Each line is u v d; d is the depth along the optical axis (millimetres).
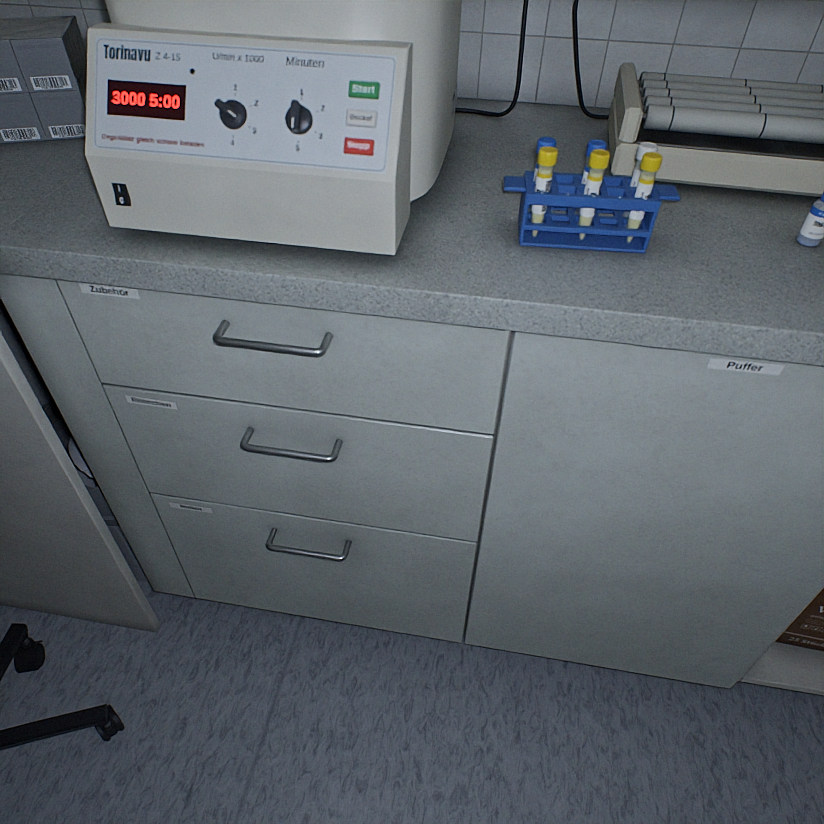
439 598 1108
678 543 891
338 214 648
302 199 644
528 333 687
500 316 653
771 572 900
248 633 1326
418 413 801
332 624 1344
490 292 648
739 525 843
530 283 662
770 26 941
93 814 1085
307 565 1107
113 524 1225
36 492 1015
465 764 1151
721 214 782
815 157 777
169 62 625
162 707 1215
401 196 661
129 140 642
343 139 614
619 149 811
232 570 1166
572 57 1014
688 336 631
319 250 705
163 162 642
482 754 1163
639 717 1215
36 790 1110
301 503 981
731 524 845
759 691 1254
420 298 655
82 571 1184
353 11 596
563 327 649
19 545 1154
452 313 661
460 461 850
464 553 999
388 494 927
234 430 886
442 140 789
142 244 709
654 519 864
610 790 1123
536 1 970
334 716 1208
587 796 1116
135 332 788
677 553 907
